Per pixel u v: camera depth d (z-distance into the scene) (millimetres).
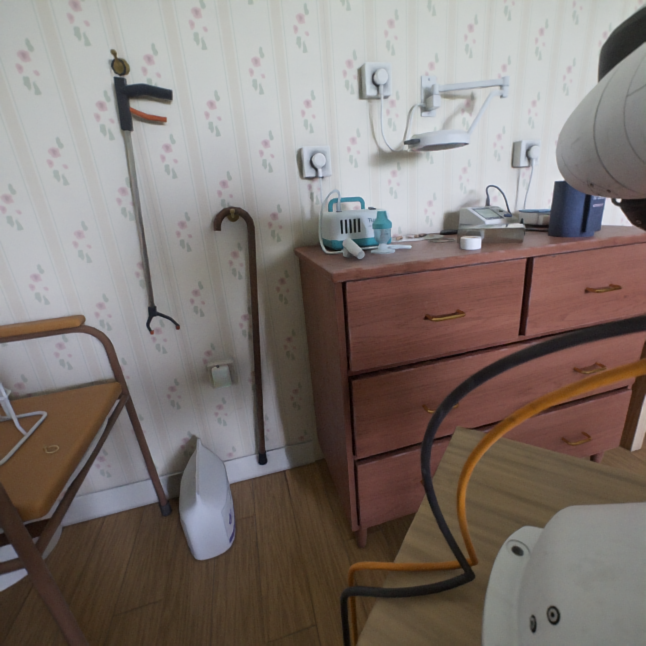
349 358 767
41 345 976
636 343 1009
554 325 896
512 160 1209
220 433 1214
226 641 809
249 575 950
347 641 282
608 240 847
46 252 914
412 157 1109
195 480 978
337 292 722
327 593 892
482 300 808
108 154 887
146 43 842
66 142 857
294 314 1159
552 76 1157
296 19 911
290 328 1169
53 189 878
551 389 966
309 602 874
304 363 1222
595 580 179
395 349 781
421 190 1151
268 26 899
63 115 840
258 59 915
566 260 842
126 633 840
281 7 895
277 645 794
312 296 968
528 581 216
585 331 131
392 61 1007
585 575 184
